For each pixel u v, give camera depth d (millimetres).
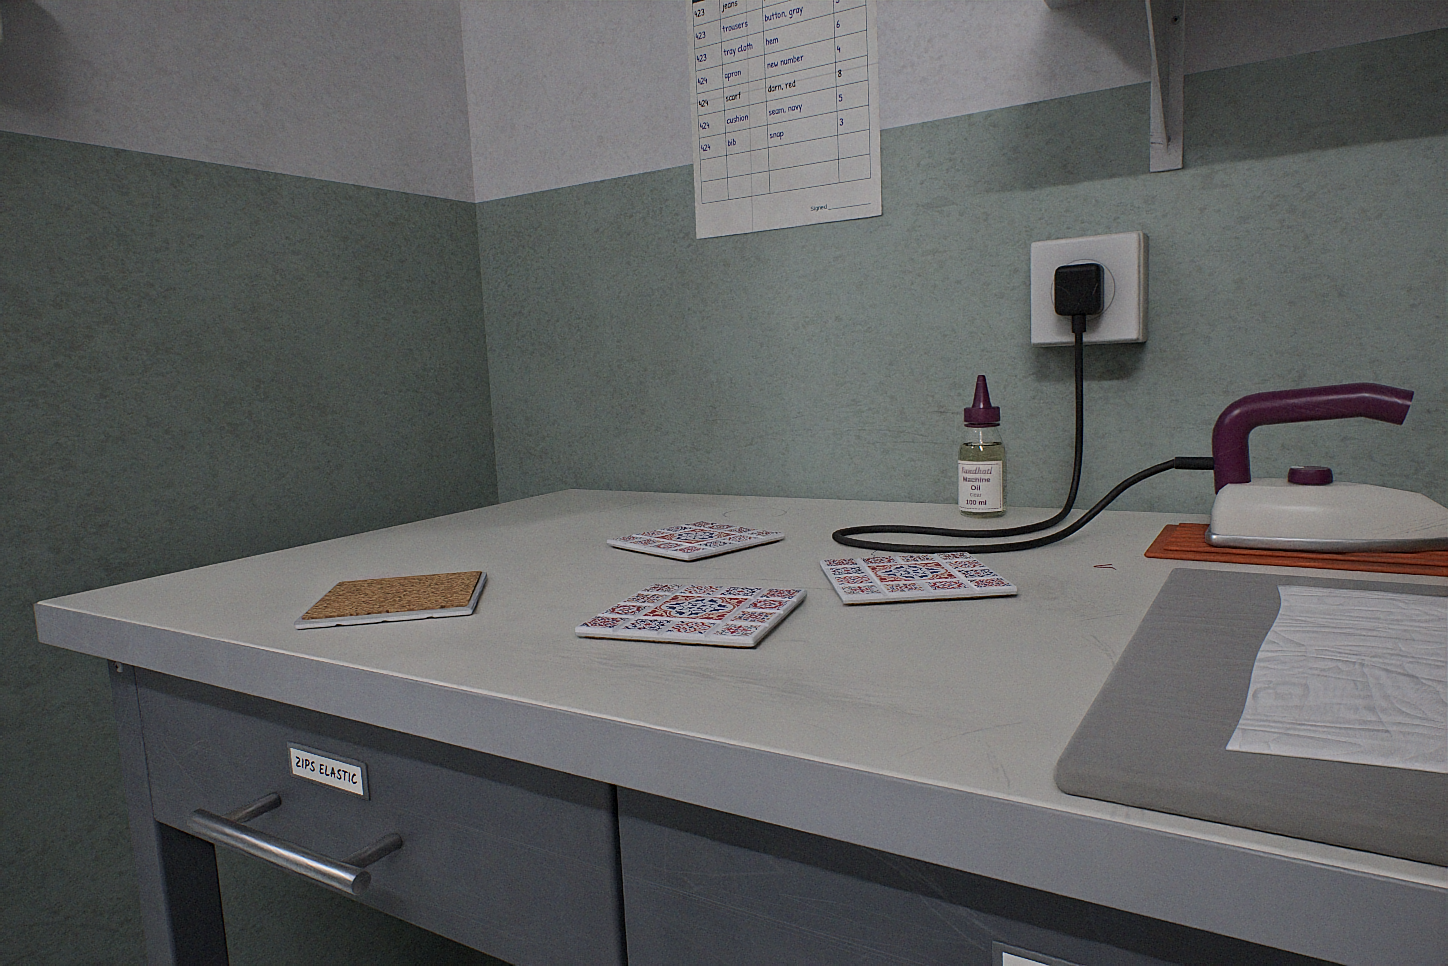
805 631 495
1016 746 341
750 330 991
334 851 554
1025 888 334
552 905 462
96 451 813
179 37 864
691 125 996
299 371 974
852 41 891
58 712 794
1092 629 475
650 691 416
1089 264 747
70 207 792
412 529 883
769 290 973
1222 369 767
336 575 693
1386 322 706
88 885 817
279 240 952
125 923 844
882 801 326
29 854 779
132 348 836
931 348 891
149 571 853
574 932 457
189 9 871
